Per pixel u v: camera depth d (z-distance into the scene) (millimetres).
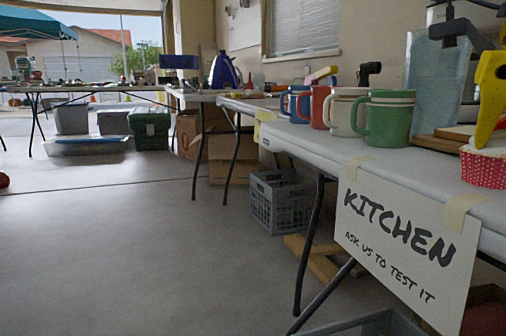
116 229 1928
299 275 1202
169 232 1888
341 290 1381
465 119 829
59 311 1260
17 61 5893
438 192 360
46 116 6671
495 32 822
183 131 3510
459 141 529
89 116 7194
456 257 334
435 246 358
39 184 2720
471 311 963
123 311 1258
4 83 5750
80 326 1184
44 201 2354
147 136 3850
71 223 2005
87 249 1706
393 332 989
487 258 325
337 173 535
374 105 561
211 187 2643
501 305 987
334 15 2020
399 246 409
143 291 1375
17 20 7608
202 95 2132
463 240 326
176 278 1463
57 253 1667
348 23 1815
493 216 302
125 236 1844
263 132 854
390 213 422
